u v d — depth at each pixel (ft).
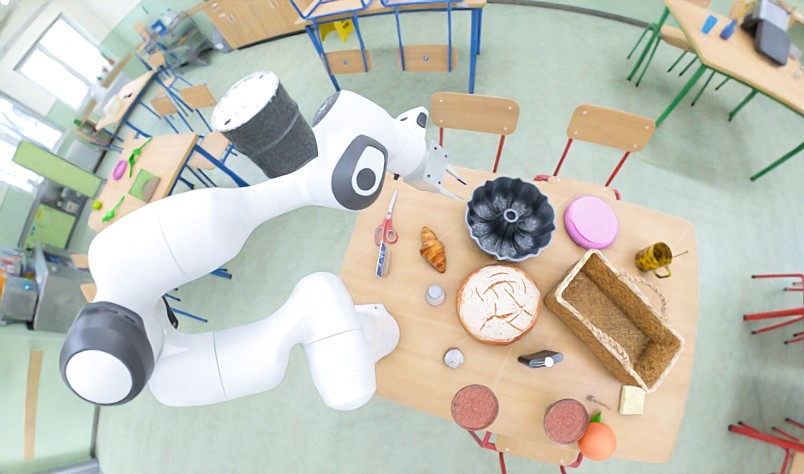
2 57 5.090
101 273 0.658
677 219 1.773
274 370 1.085
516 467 3.146
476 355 2.126
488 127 2.839
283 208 1.347
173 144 4.126
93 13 8.389
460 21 6.358
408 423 3.883
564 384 1.808
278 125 4.109
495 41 5.718
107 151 12.806
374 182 1.149
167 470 4.869
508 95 5.096
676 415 1.323
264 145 4.277
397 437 3.856
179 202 0.794
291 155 4.779
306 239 5.493
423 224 2.626
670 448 1.245
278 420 4.515
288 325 1.200
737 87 2.974
